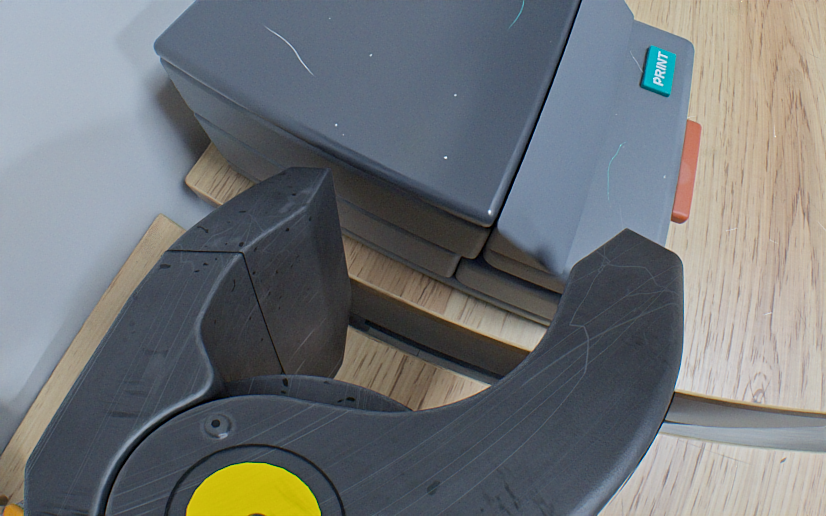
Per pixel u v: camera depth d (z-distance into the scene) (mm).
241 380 67
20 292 136
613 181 149
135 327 63
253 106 136
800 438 595
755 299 188
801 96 277
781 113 267
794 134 256
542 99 145
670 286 83
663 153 156
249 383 67
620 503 125
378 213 151
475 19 164
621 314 74
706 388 159
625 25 193
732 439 624
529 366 63
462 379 166
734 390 157
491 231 126
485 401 56
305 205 108
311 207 111
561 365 63
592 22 175
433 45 155
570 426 51
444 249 153
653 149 157
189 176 219
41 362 146
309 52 149
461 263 161
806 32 320
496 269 153
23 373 134
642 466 137
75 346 149
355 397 67
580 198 142
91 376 51
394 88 143
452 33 159
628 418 52
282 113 134
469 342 301
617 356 64
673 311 75
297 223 105
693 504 121
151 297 70
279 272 99
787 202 224
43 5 134
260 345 89
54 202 153
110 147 182
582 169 147
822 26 326
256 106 135
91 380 50
